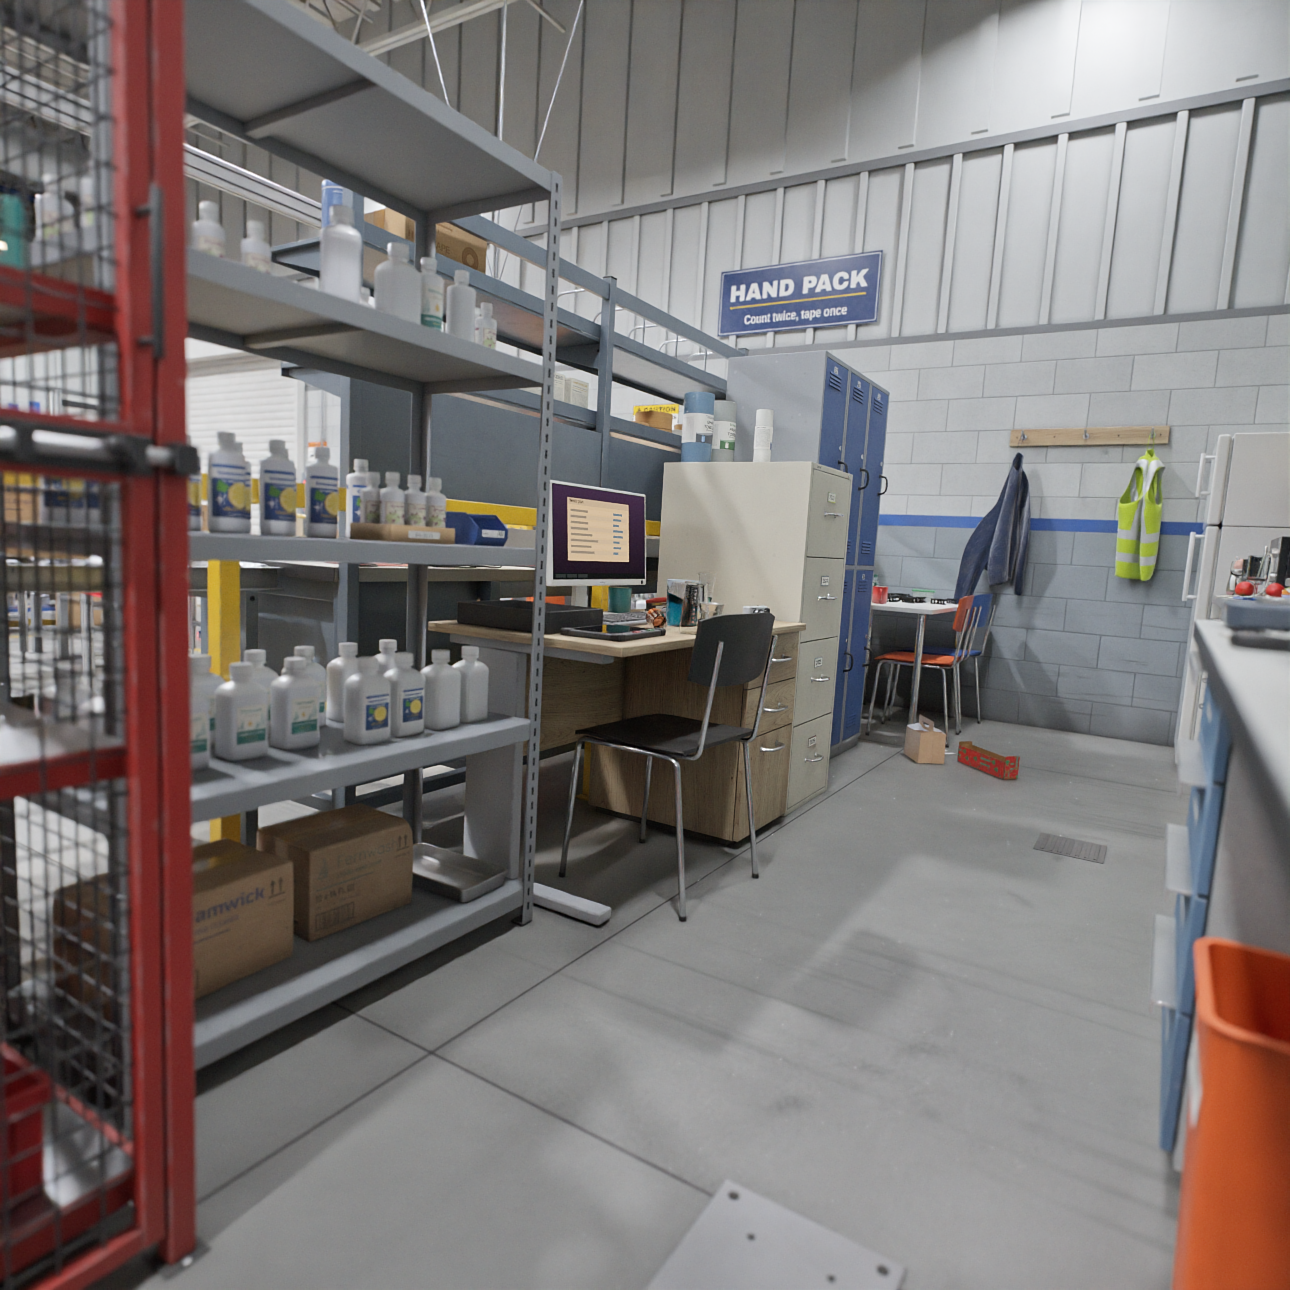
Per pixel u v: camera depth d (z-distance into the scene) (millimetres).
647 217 6470
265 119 1713
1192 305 4678
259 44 1463
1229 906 1204
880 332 5595
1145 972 2080
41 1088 1042
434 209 2159
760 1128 1437
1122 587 4930
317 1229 1179
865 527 4136
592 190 6682
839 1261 1170
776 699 2912
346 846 1838
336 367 2007
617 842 2785
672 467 3304
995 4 5029
